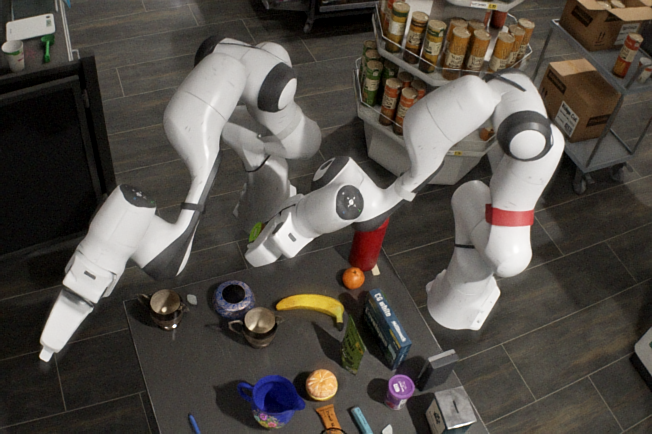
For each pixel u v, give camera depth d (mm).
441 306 1600
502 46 2579
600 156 3277
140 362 1468
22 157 2244
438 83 2701
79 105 2200
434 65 2698
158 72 3706
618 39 3007
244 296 1575
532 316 2773
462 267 1475
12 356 2386
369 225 1333
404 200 1304
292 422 1407
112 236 972
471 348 2636
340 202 1219
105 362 2427
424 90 2871
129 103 3493
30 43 2495
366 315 1584
